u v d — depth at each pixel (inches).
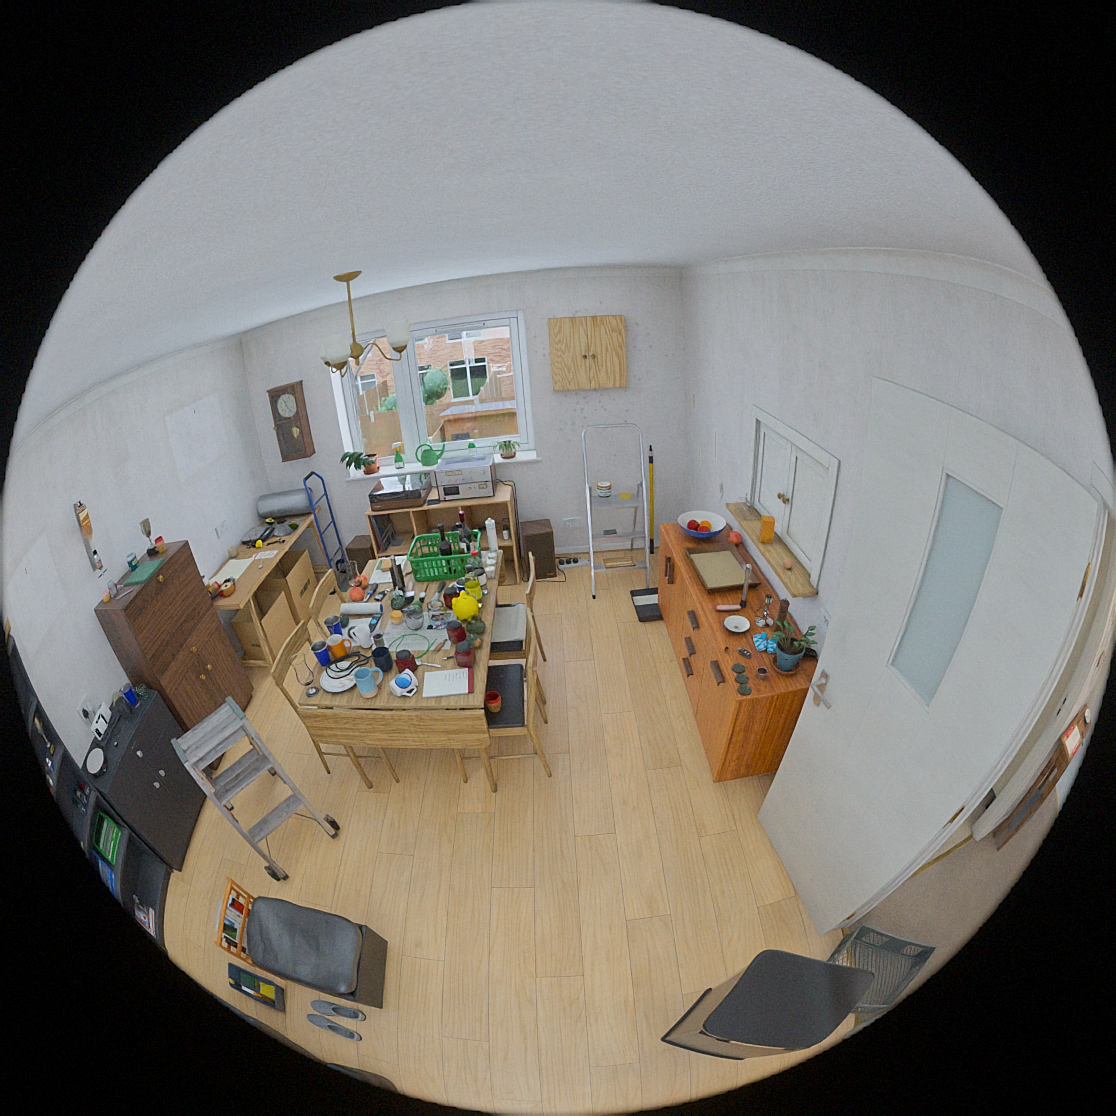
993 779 29.64
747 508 96.84
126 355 48.79
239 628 118.91
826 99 7.87
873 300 46.35
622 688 115.26
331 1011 40.93
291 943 45.35
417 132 14.65
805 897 59.82
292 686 119.08
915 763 39.50
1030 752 46.00
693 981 51.62
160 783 65.42
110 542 74.12
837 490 65.91
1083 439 16.22
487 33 6.14
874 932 45.42
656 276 128.18
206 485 116.62
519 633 105.84
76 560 60.82
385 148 15.78
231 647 105.85
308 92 6.92
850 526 63.09
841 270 51.32
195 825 73.97
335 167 16.38
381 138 14.27
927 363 39.40
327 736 76.91
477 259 79.41
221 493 124.80
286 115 8.09
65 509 56.39
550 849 78.88
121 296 18.62
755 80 8.47
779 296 72.68
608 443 154.36
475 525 163.40
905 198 16.85
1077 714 40.24
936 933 39.34
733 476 112.92
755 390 92.44
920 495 37.87
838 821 53.69
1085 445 16.06
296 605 138.35
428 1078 31.21
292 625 135.31
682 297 131.39
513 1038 43.60
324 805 86.17
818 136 12.60
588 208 38.86
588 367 138.51
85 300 12.32
